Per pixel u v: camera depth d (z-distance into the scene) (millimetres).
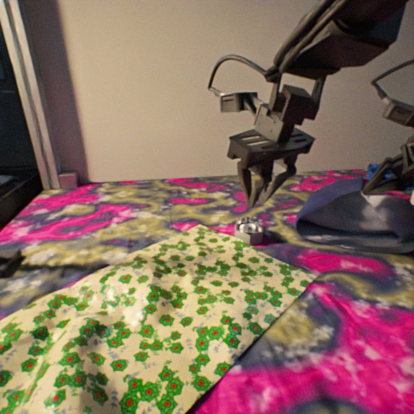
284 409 233
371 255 446
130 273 371
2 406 233
